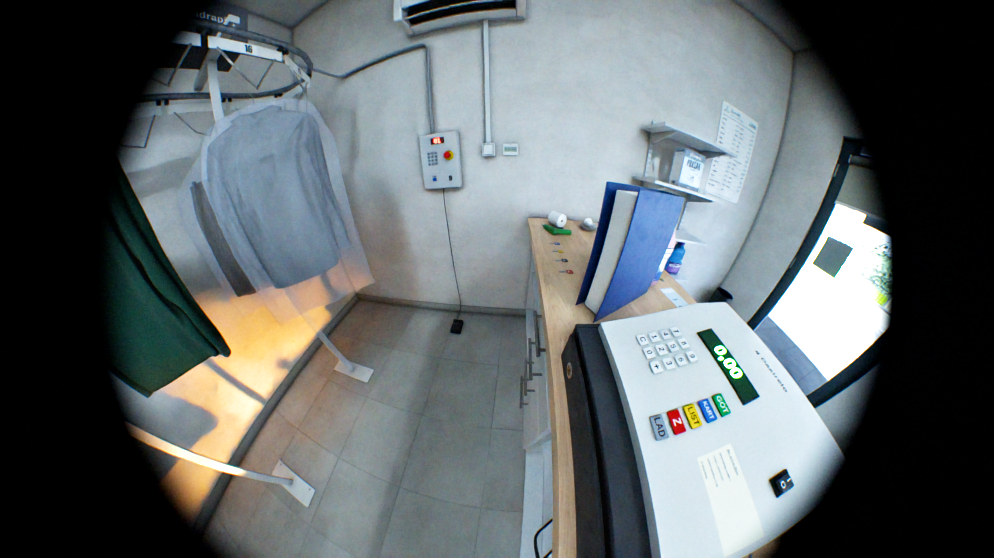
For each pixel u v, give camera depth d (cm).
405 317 165.3
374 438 75.5
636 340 22.1
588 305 44.2
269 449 45.6
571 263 65.6
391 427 83.3
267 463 38.2
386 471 61.1
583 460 14.8
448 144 90.0
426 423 88.5
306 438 62.4
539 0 39.1
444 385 111.3
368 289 176.3
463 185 109.7
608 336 24.4
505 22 49.9
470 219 122.5
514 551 32.5
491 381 114.5
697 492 5.2
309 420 72.7
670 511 5.2
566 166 95.6
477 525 43.5
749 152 51.9
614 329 25.0
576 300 48.5
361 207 123.6
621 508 7.6
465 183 108.9
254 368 63.5
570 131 83.6
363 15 40.6
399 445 75.0
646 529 5.2
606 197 30.9
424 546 32.3
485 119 85.6
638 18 33.2
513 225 121.6
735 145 54.7
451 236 131.3
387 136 92.9
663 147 75.2
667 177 84.8
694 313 21.2
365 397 96.9
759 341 12.5
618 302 41.6
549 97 74.2
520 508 50.3
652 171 85.6
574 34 49.4
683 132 52.7
